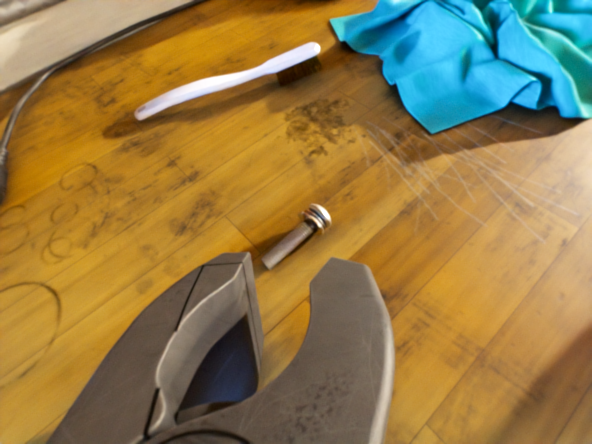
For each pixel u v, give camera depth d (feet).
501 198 0.711
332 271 0.403
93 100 1.047
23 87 1.126
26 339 0.633
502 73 0.836
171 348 0.297
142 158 0.880
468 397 0.516
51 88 1.107
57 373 0.593
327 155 0.826
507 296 0.596
